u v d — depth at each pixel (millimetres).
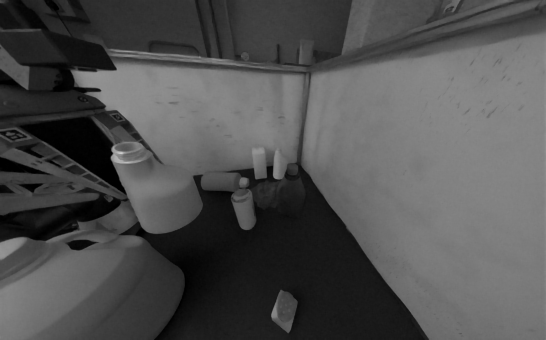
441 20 178
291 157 862
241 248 406
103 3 877
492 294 182
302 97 666
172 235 434
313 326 275
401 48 241
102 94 461
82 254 171
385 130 298
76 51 112
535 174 141
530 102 139
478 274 192
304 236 446
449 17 171
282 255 392
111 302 174
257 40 1192
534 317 152
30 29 95
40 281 142
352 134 393
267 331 268
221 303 301
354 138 388
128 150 162
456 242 208
